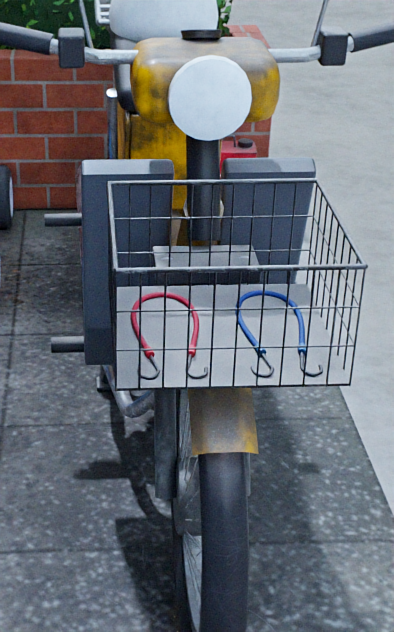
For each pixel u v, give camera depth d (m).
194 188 1.546
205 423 1.374
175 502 1.647
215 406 1.386
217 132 1.481
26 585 1.863
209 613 1.395
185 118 1.466
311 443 2.245
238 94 1.452
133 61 1.536
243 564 1.377
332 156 3.822
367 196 3.488
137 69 1.481
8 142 3.233
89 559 1.921
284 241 1.722
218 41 1.551
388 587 1.872
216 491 1.375
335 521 2.024
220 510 1.370
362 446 2.239
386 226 3.273
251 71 1.468
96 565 1.908
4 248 3.087
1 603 1.825
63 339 2.129
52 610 1.811
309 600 1.840
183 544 1.813
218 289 1.511
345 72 4.783
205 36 1.537
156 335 1.392
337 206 3.411
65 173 3.293
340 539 1.979
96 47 3.254
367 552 1.950
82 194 1.630
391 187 3.559
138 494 2.086
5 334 2.640
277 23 5.592
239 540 1.373
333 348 1.368
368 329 2.697
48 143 3.242
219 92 1.447
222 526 1.367
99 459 2.185
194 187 1.546
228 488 1.374
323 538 1.981
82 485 2.109
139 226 1.681
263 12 5.811
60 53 1.523
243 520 1.378
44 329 2.665
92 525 2.003
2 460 2.180
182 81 1.445
